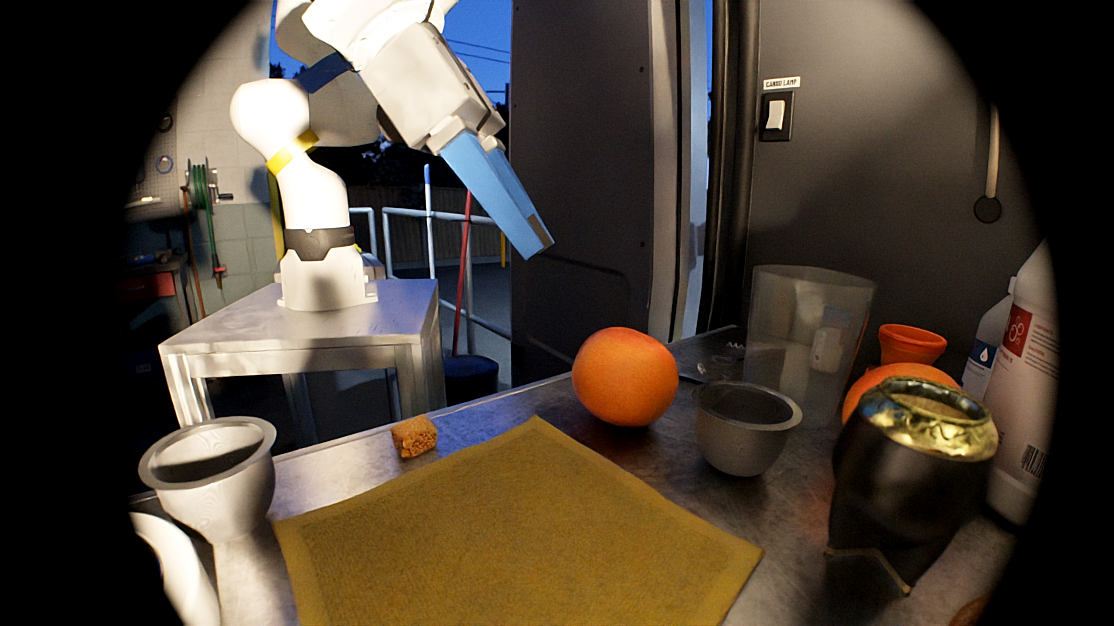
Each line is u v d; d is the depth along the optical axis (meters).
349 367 0.605
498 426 0.387
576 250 1.188
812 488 0.317
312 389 1.813
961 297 0.512
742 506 0.297
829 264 0.642
